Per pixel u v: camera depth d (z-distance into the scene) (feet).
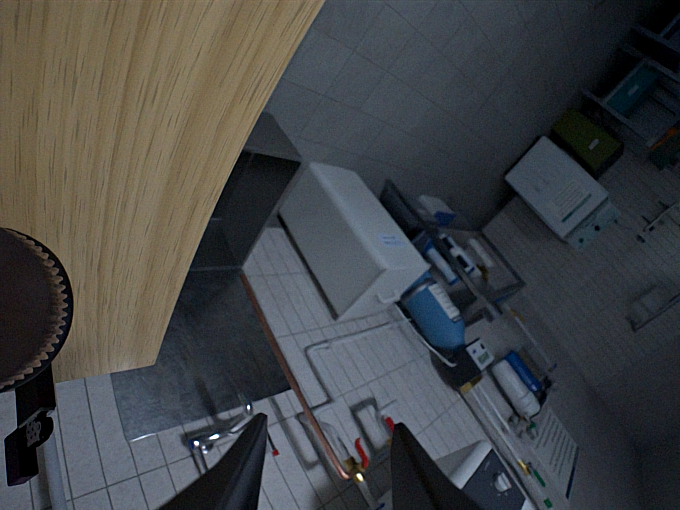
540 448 4.936
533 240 9.789
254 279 4.111
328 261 4.425
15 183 0.307
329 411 3.375
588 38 5.613
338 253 4.301
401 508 0.246
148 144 0.376
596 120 8.161
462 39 4.184
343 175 4.985
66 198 0.360
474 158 7.185
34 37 0.227
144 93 0.326
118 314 0.589
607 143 7.064
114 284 0.524
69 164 0.332
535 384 5.505
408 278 4.459
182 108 0.366
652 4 5.745
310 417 2.652
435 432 3.973
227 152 0.457
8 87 0.241
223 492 0.182
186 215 0.505
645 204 7.576
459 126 5.890
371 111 4.517
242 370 3.127
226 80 0.370
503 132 6.926
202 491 0.180
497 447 4.394
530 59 5.279
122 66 0.291
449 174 7.167
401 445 0.273
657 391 7.265
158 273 0.569
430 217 6.439
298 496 2.533
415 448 0.259
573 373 8.267
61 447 1.804
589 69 6.644
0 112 0.251
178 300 3.227
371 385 3.979
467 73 4.815
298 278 4.610
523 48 4.943
